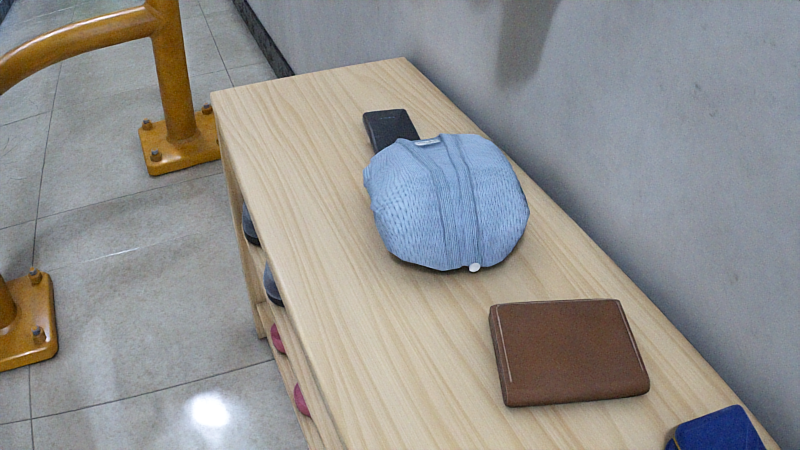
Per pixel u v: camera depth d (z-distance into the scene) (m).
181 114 1.472
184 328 1.071
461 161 0.530
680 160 0.458
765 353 0.404
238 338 1.059
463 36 0.743
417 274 0.534
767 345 0.402
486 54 0.703
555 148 0.621
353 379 0.444
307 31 1.445
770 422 0.403
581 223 0.608
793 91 0.338
